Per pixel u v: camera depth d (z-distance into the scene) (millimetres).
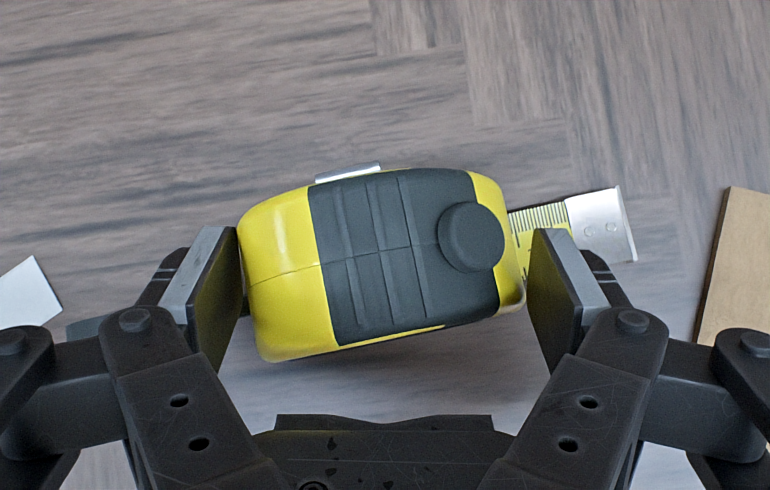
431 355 190
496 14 201
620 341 109
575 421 84
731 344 108
